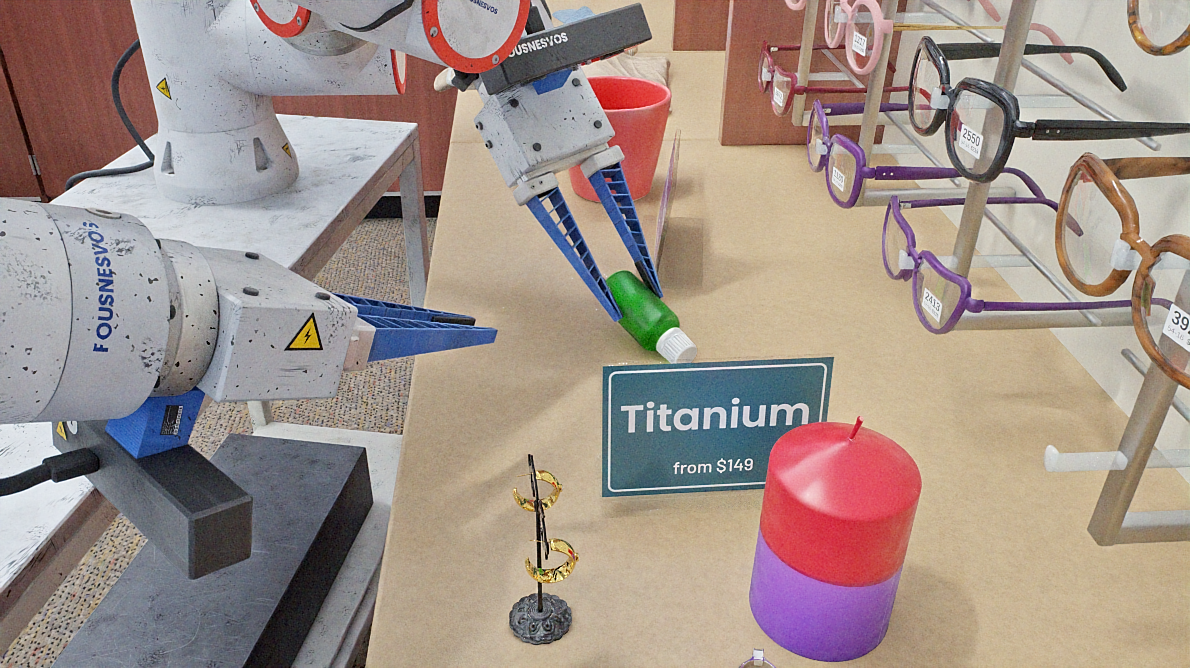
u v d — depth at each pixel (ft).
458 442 1.962
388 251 8.150
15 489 1.243
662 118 2.880
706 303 2.467
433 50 1.775
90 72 7.607
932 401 2.114
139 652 3.268
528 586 1.632
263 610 3.434
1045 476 1.902
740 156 3.350
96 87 7.671
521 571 1.661
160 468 1.240
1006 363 2.249
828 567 1.405
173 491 1.198
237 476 4.051
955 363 2.246
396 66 3.157
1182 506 1.833
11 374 1.010
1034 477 1.899
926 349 2.296
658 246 2.474
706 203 3.003
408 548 1.704
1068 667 1.507
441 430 1.996
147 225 3.128
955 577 1.666
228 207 3.257
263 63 3.097
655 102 3.020
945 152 2.949
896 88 2.779
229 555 1.222
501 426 2.011
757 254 2.708
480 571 1.659
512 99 2.178
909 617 1.588
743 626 1.566
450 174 3.168
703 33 4.446
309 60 3.043
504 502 1.811
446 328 1.587
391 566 1.666
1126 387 2.082
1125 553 1.723
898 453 1.444
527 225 2.845
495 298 2.470
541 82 2.153
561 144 2.217
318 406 6.250
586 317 2.397
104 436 1.291
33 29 7.406
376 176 3.572
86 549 2.043
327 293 1.362
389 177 3.726
